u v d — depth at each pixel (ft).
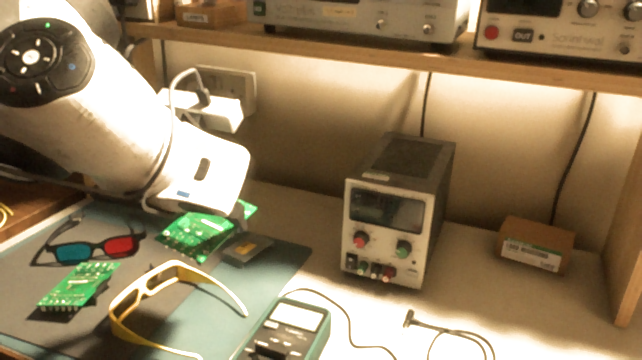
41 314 2.270
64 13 1.303
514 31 1.941
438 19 2.046
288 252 2.806
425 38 2.097
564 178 2.868
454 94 2.976
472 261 2.800
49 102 1.012
